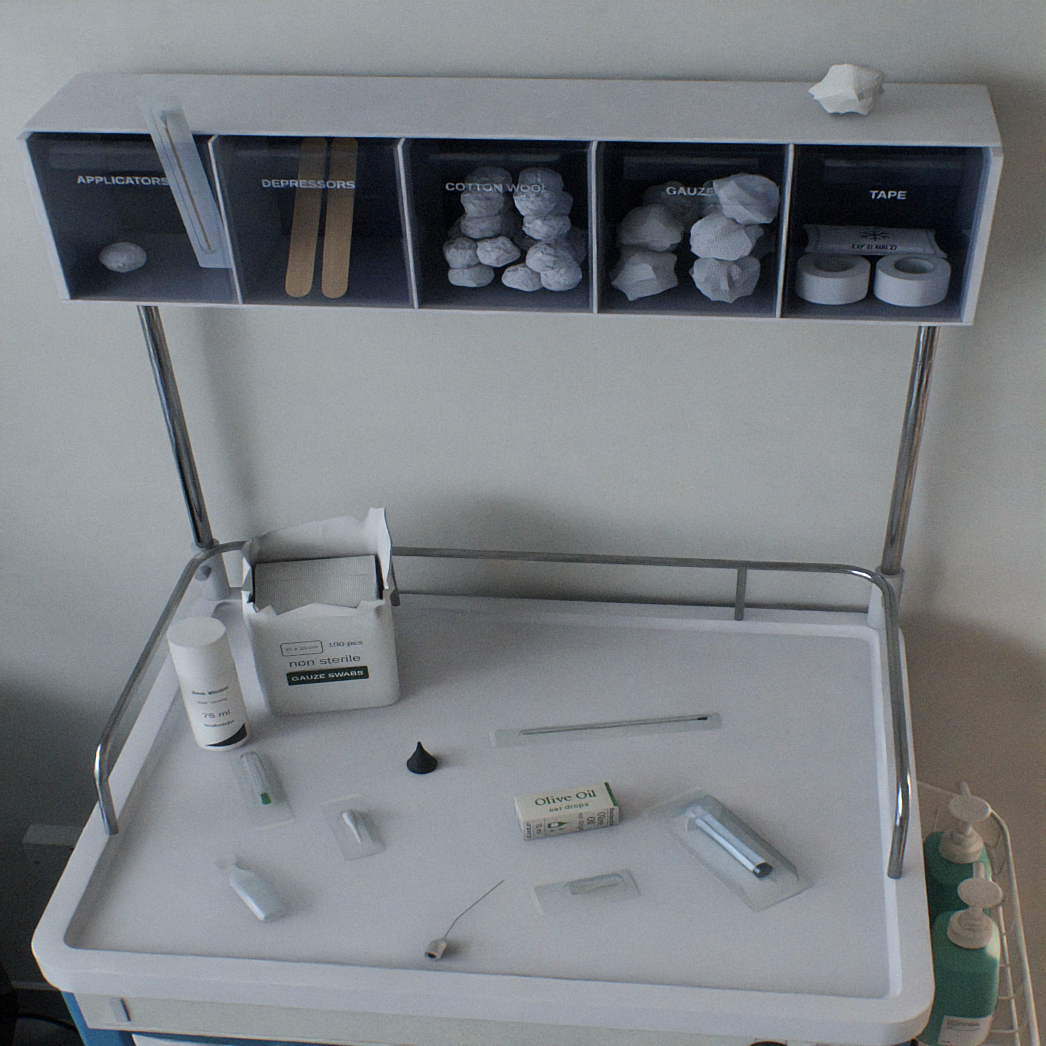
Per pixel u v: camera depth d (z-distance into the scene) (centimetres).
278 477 154.0
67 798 193.0
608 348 140.0
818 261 119.3
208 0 121.2
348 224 121.8
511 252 118.9
